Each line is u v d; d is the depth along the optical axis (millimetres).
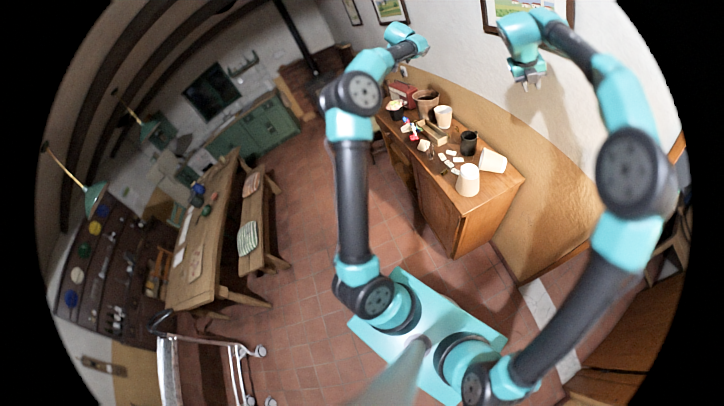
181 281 1159
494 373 230
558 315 163
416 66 1084
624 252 79
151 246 2027
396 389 120
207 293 988
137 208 2173
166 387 489
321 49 2708
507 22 196
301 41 2205
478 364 285
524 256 912
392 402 96
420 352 327
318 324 1421
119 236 1616
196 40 1360
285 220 2186
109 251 1336
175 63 1425
